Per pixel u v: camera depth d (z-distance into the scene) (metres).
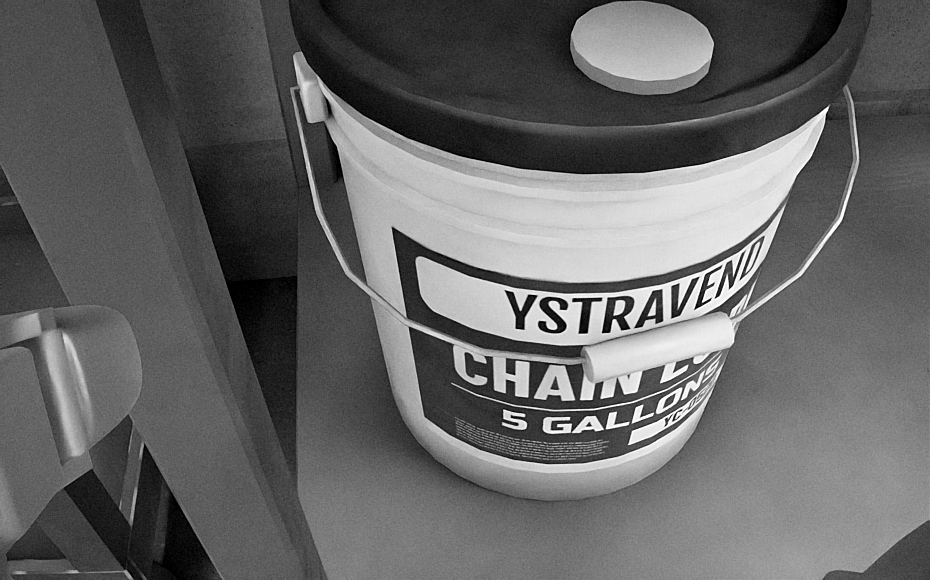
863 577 0.075
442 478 0.697
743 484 0.687
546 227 0.446
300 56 0.498
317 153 0.880
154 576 0.752
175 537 0.881
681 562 0.648
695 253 0.477
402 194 0.466
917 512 0.666
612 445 0.619
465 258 0.483
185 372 0.305
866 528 0.659
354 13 0.468
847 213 0.874
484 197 0.441
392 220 0.502
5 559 0.075
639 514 0.674
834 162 0.922
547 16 0.462
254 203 1.006
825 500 0.676
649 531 0.664
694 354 0.510
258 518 0.385
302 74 0.488
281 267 1.086
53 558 0.677
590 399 0.566
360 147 0.480
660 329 0.509
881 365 0.756
